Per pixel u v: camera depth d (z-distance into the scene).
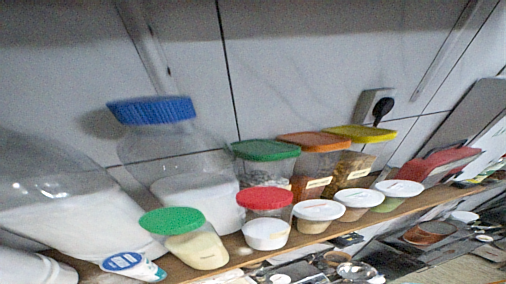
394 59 0.351
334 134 0.382
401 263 1.491
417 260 1.360
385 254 1.544
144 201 0.429
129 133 0.304
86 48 0.217
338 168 0.444
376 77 0.369
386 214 0.480
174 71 0.260
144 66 0.246
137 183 0.385
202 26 0.234
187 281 0.364
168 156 0.360
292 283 1.093
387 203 0.457
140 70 0.248
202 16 0.227
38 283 0.294
